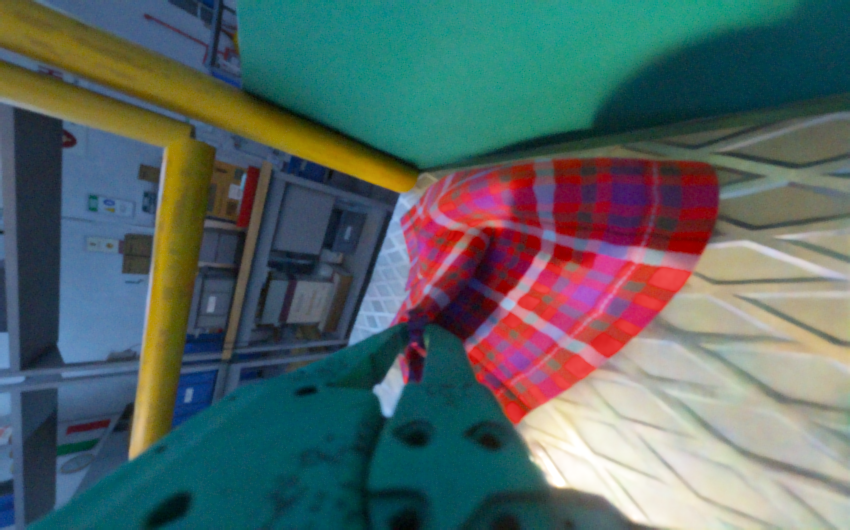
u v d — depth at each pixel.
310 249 1.420
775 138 0.074
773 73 0.066
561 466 0.104
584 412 0.101
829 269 0.064
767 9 0.053
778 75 0.067
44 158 0.879
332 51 0.098
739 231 0.077
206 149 0.154
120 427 4.343
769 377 0.069
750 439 0.069
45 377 1.075
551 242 0.113
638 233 0.086
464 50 0.083
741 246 0.076
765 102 0.076
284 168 2.668
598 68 0.078
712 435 0.075
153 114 0.137
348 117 0.157
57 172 0.950
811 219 0.067
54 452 1.305
